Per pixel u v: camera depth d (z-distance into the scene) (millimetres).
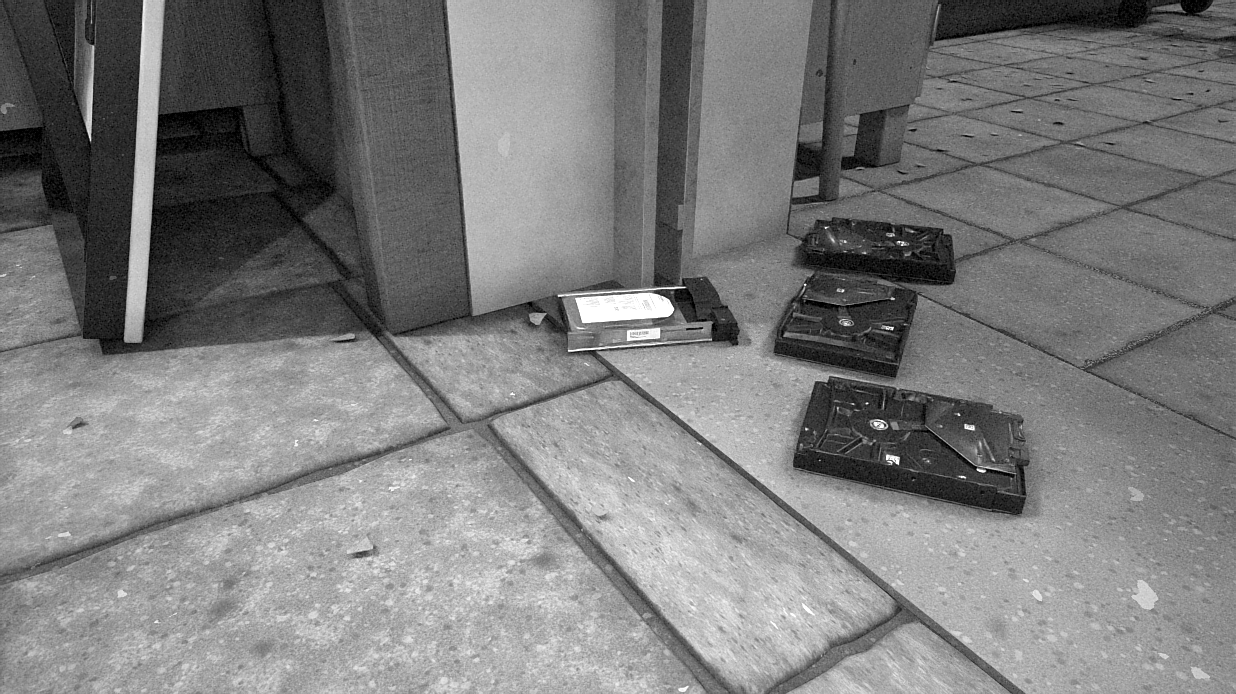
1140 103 1508
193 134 1288
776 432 630
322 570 506
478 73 692
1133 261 912
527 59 711
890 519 549
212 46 1099
